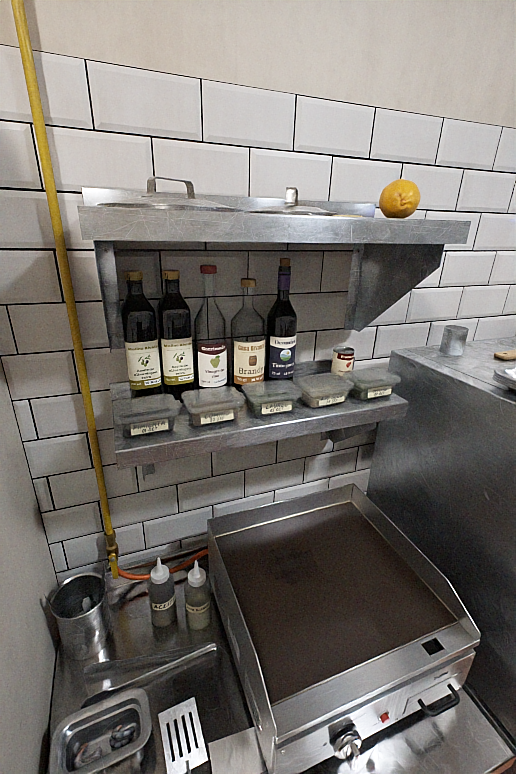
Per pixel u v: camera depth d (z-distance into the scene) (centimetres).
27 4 60.4
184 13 67.7
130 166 72.6
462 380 85.3
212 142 76.5
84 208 47.3
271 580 89.8
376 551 98.7
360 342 108.9
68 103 66.0
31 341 77.8
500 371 81.1
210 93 72.9
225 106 74.6
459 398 86.3
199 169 77.1
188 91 71.5
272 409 80.6
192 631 96.2
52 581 97.3
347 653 75.0
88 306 79.2
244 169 80.2
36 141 66.5
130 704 77.9
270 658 73.7
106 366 85.2
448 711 81.9
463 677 81.7
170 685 85.0
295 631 78.7
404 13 80.9
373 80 83.7
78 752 71.3
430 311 114.1
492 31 89.3
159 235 51.5
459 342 100.7
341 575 91.6
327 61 78.9
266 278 91.1
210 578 105.0
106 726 76.5
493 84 94.5
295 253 91.6
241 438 76.7
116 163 71.6
